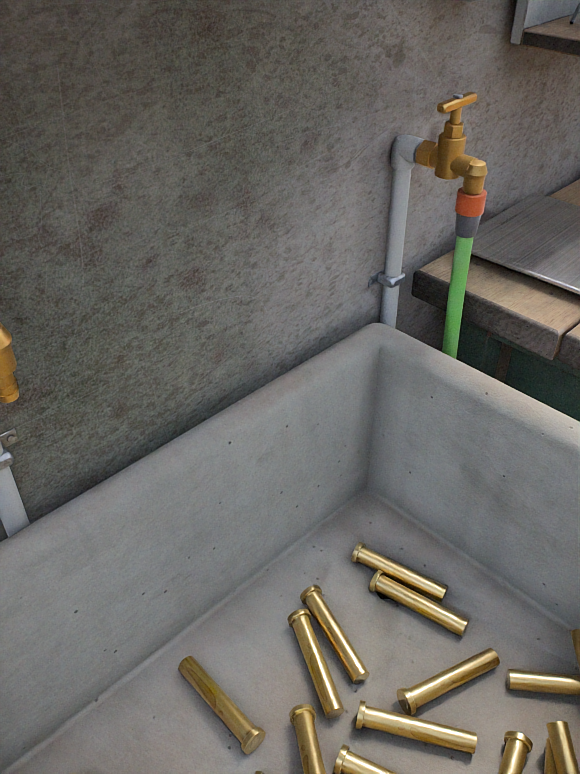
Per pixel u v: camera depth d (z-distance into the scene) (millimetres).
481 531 847
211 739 712
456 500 855
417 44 739
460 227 755
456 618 794
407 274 930
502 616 821
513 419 733
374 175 787
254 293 733
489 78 862
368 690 752
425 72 769
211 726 722
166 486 668
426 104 796
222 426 709
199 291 675
